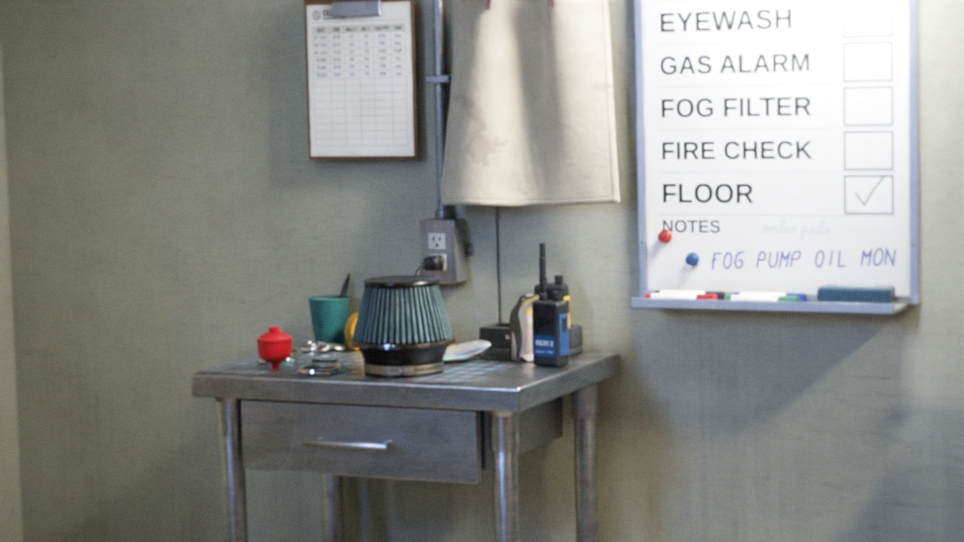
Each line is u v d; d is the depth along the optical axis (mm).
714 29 3692
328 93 3996
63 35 4274
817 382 3688
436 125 3912
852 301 3559
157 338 4249
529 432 3673
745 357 3738
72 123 4285
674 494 3818
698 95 3716
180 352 4229
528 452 3931
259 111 4101
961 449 3594
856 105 3600
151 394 4267
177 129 4183
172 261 4217
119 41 4219
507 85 3827
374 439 3561
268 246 4121
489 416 3485
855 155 3609
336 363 3646
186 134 4175
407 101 3929
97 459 4337
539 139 3819
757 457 3746
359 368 3684
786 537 3738
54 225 4327
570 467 3899
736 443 3760
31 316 4372
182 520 4265
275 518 4173
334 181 4047
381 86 3948
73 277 4320
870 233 3611
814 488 3708
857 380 3658
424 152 3962
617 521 3870
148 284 4245
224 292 4173
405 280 3581
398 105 3937
